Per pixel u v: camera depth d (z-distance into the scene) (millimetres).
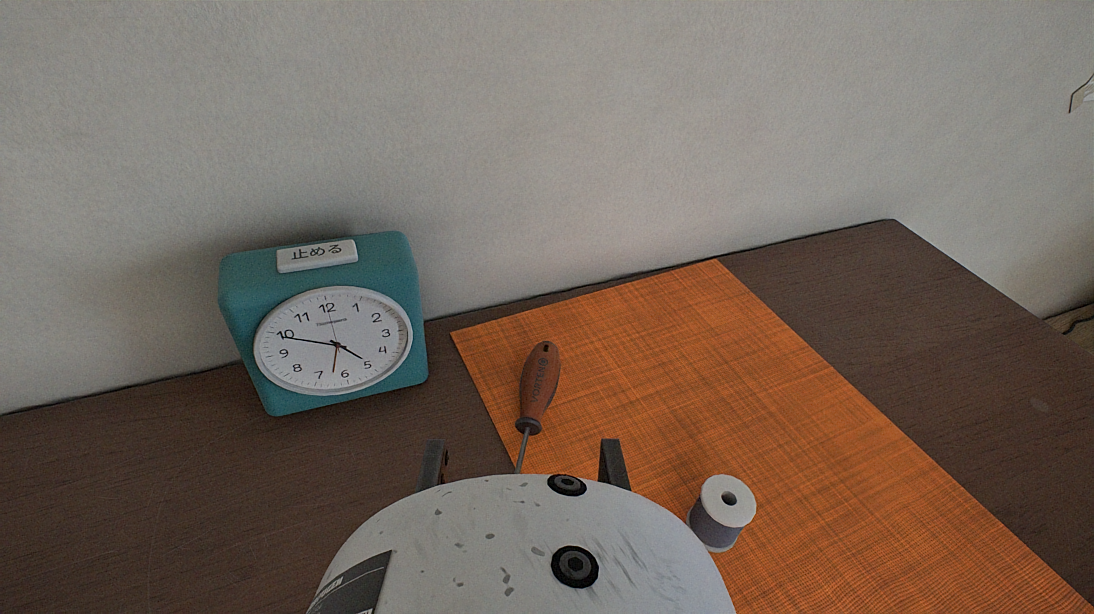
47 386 368
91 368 371
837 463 383
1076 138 671
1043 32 518
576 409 398
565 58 353
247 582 302
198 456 352
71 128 279
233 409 379
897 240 590
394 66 317
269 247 362
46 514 320
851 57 447
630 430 389
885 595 321
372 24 299
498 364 423
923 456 392
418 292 348
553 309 471
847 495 365
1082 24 532
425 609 76
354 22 295
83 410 370
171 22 266
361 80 315
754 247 569
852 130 506
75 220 308
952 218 687
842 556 336
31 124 272
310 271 321
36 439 353
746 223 537
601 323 464
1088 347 1032
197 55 278
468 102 348
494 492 94
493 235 426
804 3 395
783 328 476
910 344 476
